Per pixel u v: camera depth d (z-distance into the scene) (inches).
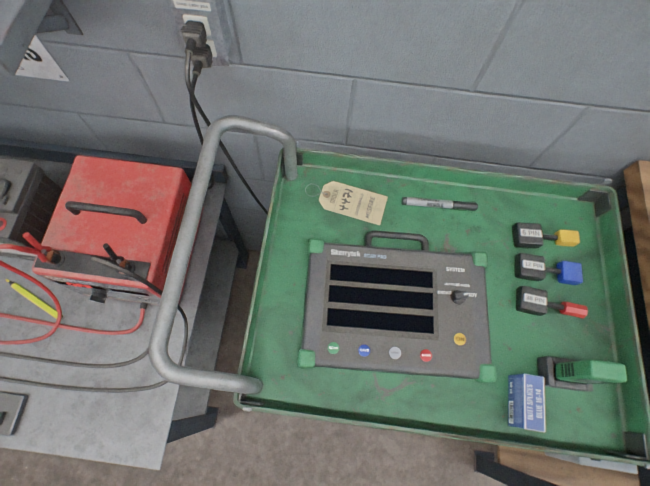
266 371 24.98
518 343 25.82
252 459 54.60
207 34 22.92
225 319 55.64
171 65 28.67
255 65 27.61
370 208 29.04
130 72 29.91
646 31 21.60
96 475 53.64
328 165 30.02
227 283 56.83
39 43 28.29
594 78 24.85
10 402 33.67
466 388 24.80
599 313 26.59
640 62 23.40
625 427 24.09
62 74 31.03
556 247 28.21
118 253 30.87
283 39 25.24
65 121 37.24
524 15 21.62
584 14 21.15
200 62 23.30
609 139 29.77
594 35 22.18
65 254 30.61
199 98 31.66
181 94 31.49
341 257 26.55
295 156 27.27
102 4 24.60
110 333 36.13
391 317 25.14
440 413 24.27
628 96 25.81
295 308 26.41
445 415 24.23
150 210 32.20
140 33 26.31
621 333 25.43
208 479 53.67
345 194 29.41
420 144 33.40
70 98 33.87
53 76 31.40
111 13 25.14
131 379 35.06
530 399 22.77
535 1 20.83
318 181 29.78
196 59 23.24
